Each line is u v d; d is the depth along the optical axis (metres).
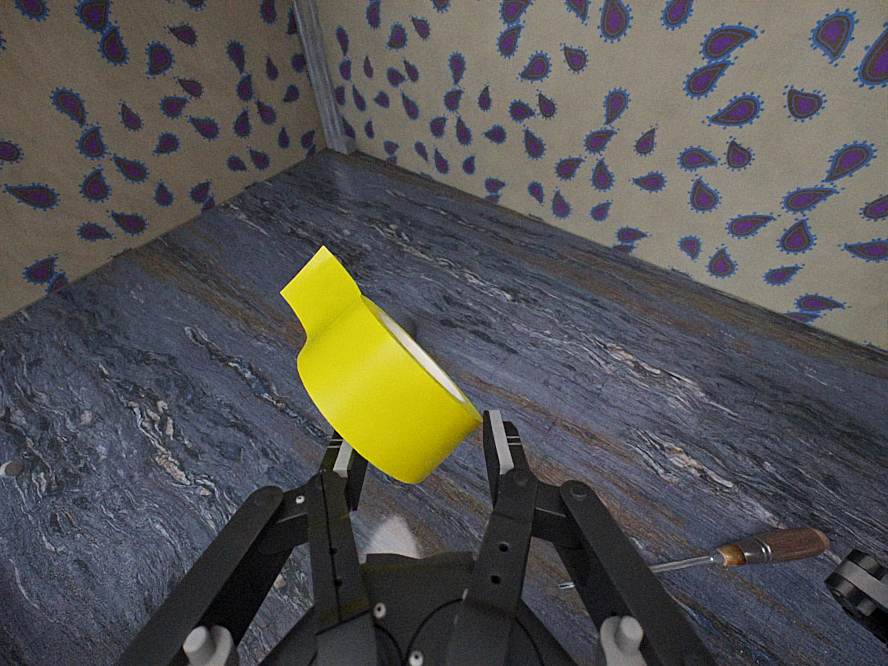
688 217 0.662
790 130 0.512
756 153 0.549
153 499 0.480
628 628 0.087
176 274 0.746
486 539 0.102
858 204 0.520
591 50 0.586
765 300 0.676
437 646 0.084
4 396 0.574
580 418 0.550
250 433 0.536
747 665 0.380
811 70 0.465
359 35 0.818
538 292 0.713
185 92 0.740
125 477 0.498
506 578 0.092
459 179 0.917
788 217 0.576
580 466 0.506
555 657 0.082
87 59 0.611
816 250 0.583
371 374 0.139
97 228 0.724
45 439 0.531
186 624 0.088
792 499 0.479
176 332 0.653
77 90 0.617
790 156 0.529
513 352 0.625
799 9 0.440
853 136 0.480
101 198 0.708
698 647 0.083
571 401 0.567
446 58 0.735
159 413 0.556
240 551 0.104
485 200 0.911
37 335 0.649
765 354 0.622
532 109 0.701
